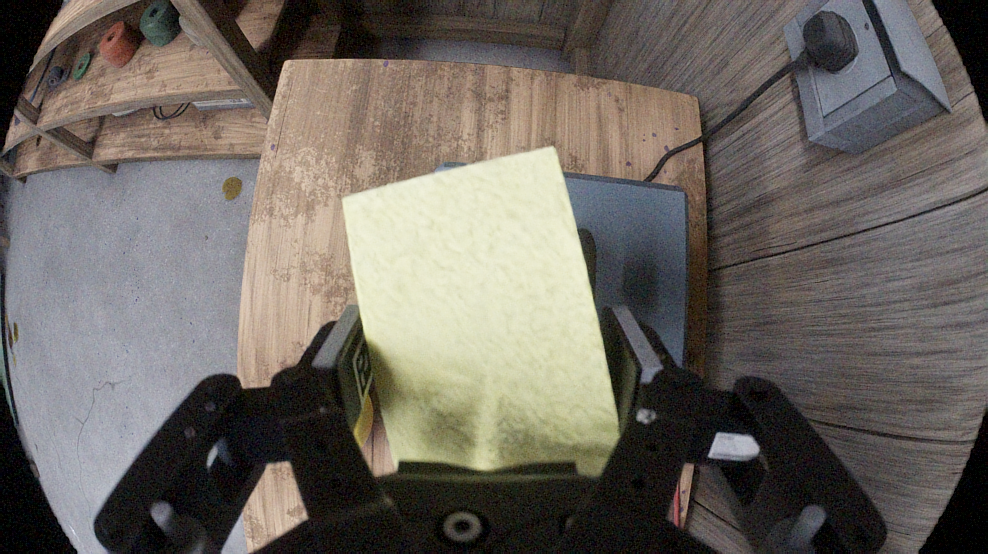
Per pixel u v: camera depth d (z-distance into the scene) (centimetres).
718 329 52.9
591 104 48.8
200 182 118.1
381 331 12.0
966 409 14.3
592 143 48.2
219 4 50.5
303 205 44.9
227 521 7.6
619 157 48.3
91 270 110.8
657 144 48.9
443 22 120.8
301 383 9.3
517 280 12.1
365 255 12.3
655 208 29.4
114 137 101.5
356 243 12.3
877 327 26.7
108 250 112.4
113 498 5.1
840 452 28.4
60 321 106.8
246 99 100.9
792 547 5.6
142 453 6.4
